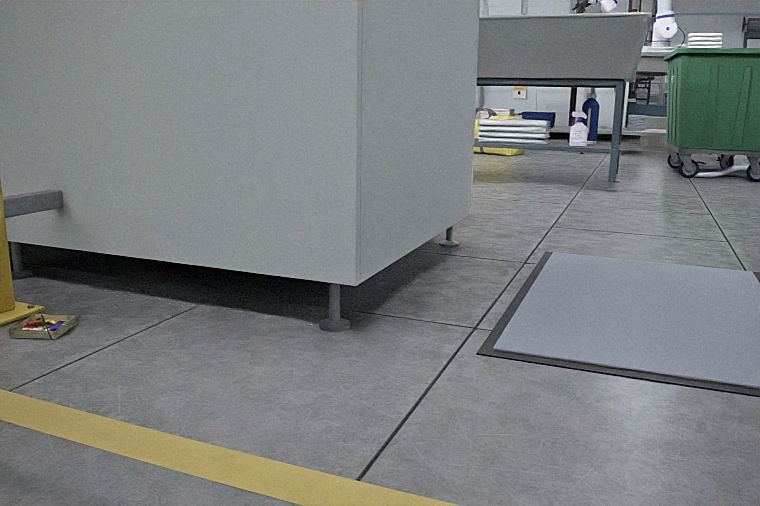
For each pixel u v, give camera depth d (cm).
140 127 136.0
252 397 99.9
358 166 120.2
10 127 150.2
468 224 243.0
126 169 139.6
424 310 142.8
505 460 83.3
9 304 133.8
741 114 387.8
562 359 115.1
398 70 134.5
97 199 144.5
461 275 171.9
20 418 91.3
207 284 159.3
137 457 82.3
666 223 252.1
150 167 137.1
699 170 430.4
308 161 122.9
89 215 146.4
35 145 148.4
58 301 144.6
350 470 80.6
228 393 101.1
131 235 142.9
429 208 164.1
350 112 117.7
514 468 81.5
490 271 176.4
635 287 159.7
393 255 142.6
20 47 144.1
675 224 250.3
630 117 585.3
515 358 116.0
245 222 131.0
